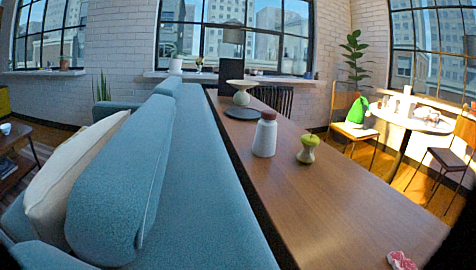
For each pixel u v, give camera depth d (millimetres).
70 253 146
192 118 432
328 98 2131
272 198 235
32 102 1334
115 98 1613
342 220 155
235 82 916
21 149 764
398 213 109
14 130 522
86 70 1495
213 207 151
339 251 103
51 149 1040
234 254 92
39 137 1129
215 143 307
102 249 62
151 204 134
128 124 244
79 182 96
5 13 886
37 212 65
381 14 1429
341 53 1953
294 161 349
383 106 757
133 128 236
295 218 184
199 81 1758
